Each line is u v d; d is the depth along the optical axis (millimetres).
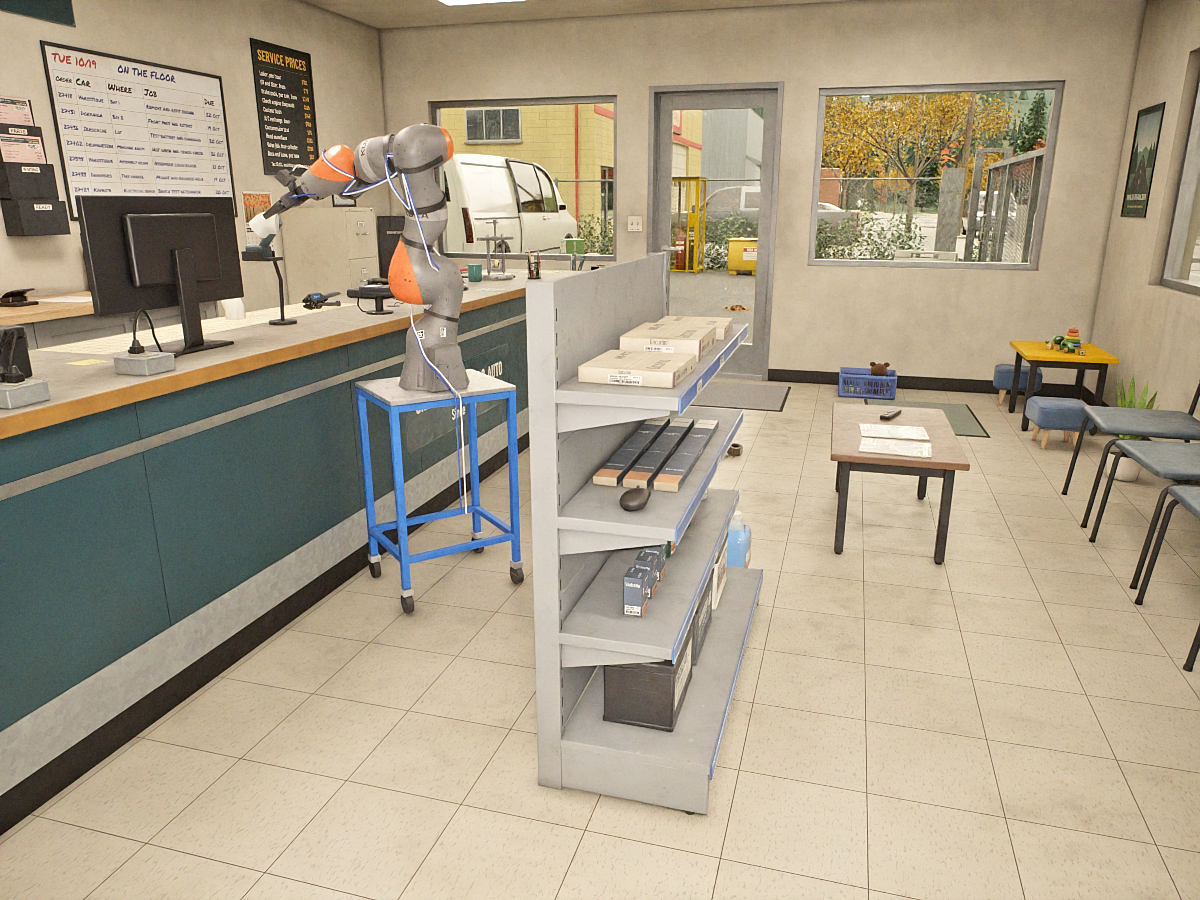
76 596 1992
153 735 2215
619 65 6336
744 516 3776
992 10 5591
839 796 1992
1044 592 3041
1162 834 1873
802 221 6278
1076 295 5910
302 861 1792
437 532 3585
